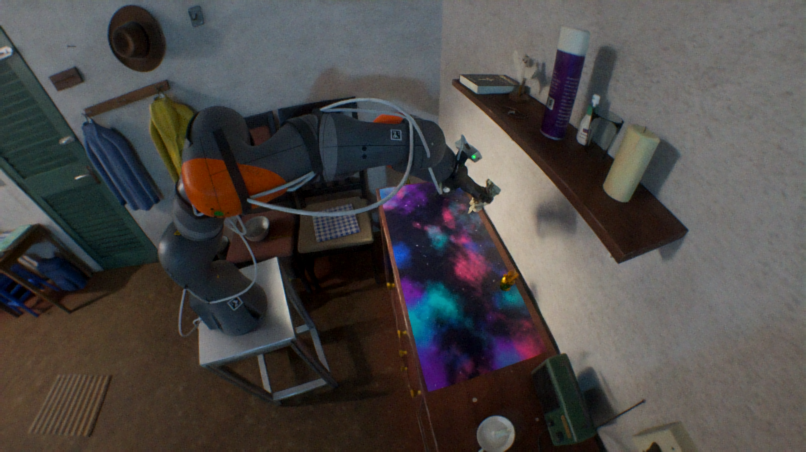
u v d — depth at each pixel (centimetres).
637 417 42.1
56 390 103.2
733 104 23.0
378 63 137.6
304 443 111.0
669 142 34.6
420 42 133.3
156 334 146.7
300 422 119.3
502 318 83.2
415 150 53.3
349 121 50.2
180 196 46.8
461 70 118.6
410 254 103.4
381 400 131.1
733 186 25.0
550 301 79.7
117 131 116.7
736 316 25.0
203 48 106.8
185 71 111.1
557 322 76.0
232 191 38.6
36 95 85.5
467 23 100.2
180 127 122.2
